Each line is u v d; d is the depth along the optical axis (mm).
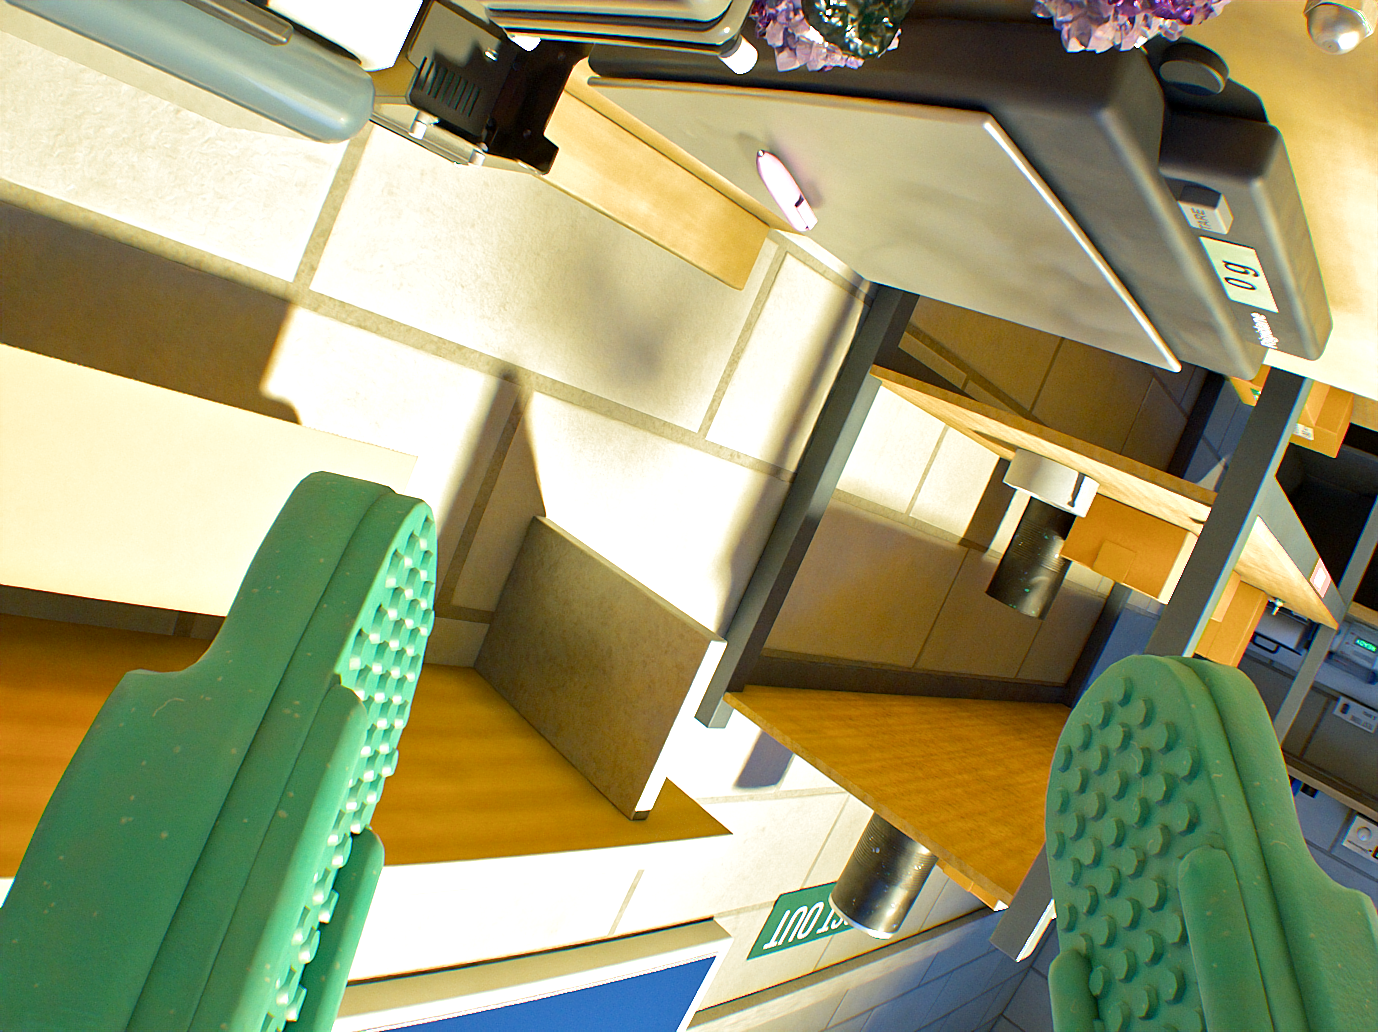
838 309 1035
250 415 520
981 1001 2837
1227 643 1623
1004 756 1347
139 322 570
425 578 84
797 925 1587
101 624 622
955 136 332
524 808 656
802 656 1258
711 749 1197
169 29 306
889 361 1071
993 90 305
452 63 525
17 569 464
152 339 580
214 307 601
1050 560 1325
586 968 1128
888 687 1423
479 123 551
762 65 382
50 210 507
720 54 208
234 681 59
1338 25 188
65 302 533
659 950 1234
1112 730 87
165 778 53
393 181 653
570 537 826
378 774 81
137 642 624
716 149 500
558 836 638
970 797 1082
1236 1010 57
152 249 559
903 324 1063
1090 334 535
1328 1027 55
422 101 523
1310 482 2813
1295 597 1377
